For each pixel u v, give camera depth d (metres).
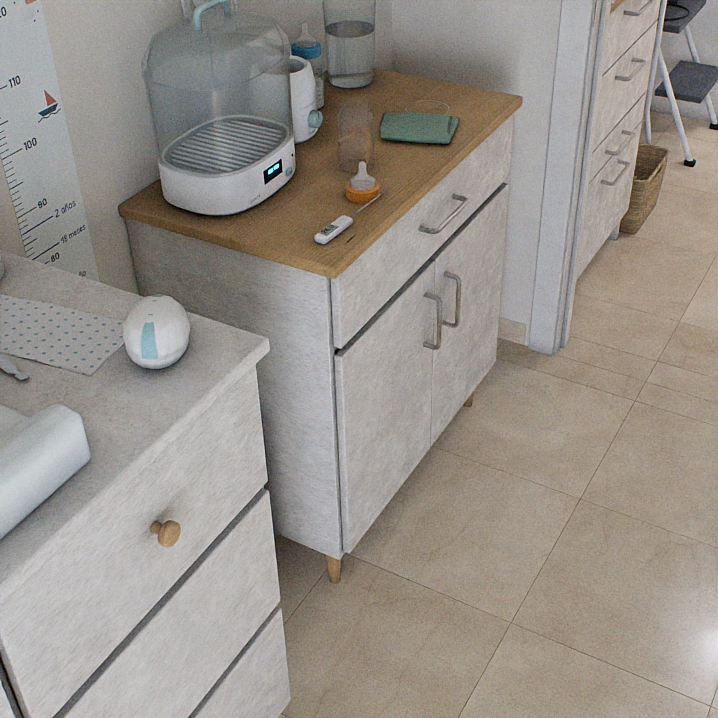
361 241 1.664
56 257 1.687
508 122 2.112
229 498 1.366
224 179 1.690
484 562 2.187
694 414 2.559
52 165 1.619
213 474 1.310
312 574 2.171
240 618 1.500
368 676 1.965
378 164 1.884
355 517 2.001
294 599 2.118
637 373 2.696
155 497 1.207
